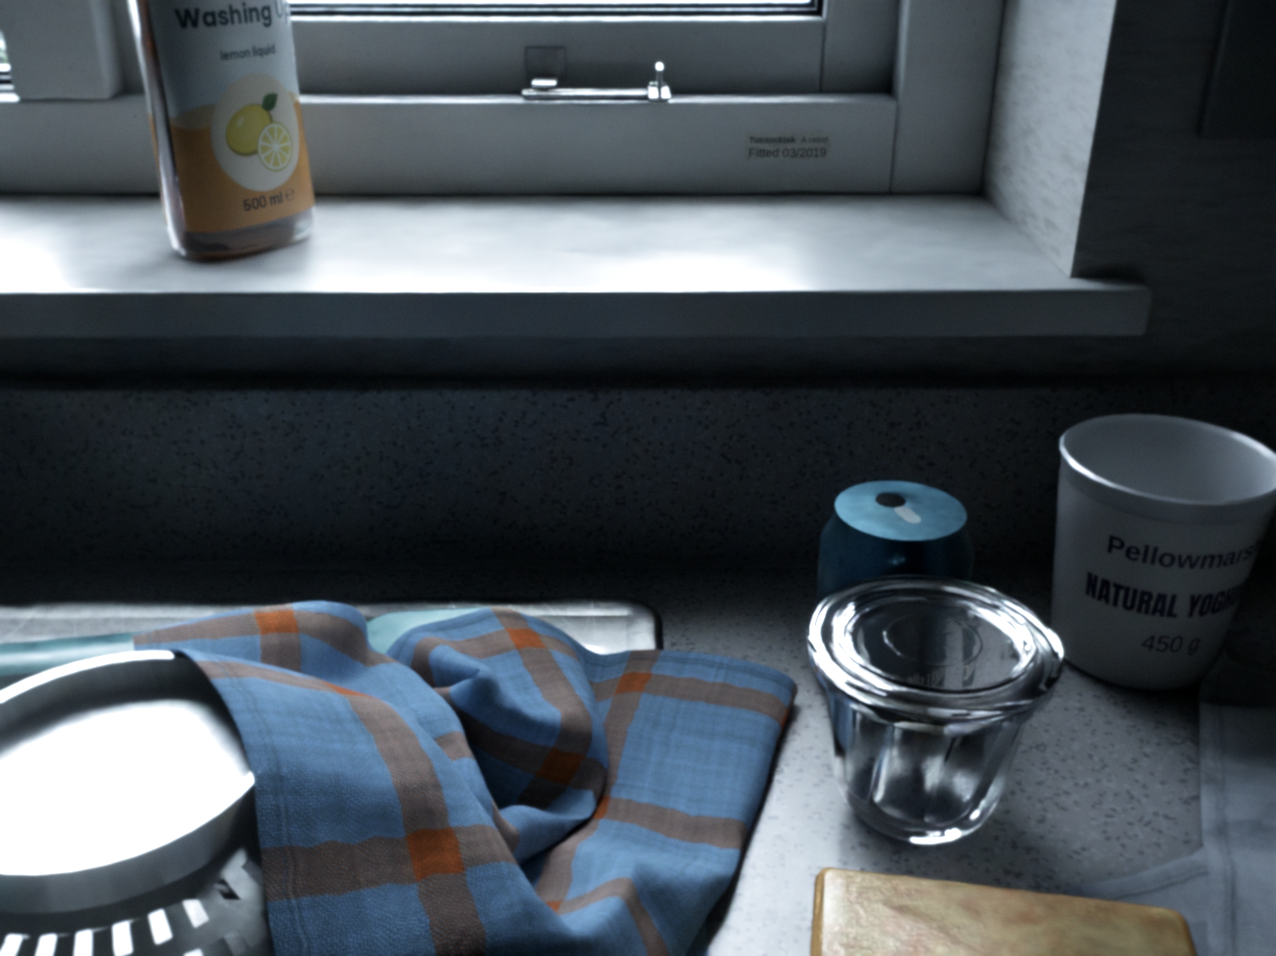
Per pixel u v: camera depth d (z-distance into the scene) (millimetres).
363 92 770
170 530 654
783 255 650
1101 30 575
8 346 629
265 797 354
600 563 660
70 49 728
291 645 467
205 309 600
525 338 628
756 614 620
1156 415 587
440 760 394
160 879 335
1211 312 624
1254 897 437
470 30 754
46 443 631
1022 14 690
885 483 560
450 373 637
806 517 652
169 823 357
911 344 631
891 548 516
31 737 392
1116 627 551
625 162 758
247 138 626
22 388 621
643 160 757
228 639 461
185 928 332
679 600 632
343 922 349
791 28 755
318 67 763
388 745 392
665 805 484
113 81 745
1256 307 623
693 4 765
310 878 351
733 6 766
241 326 604
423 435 630
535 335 607
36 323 603
